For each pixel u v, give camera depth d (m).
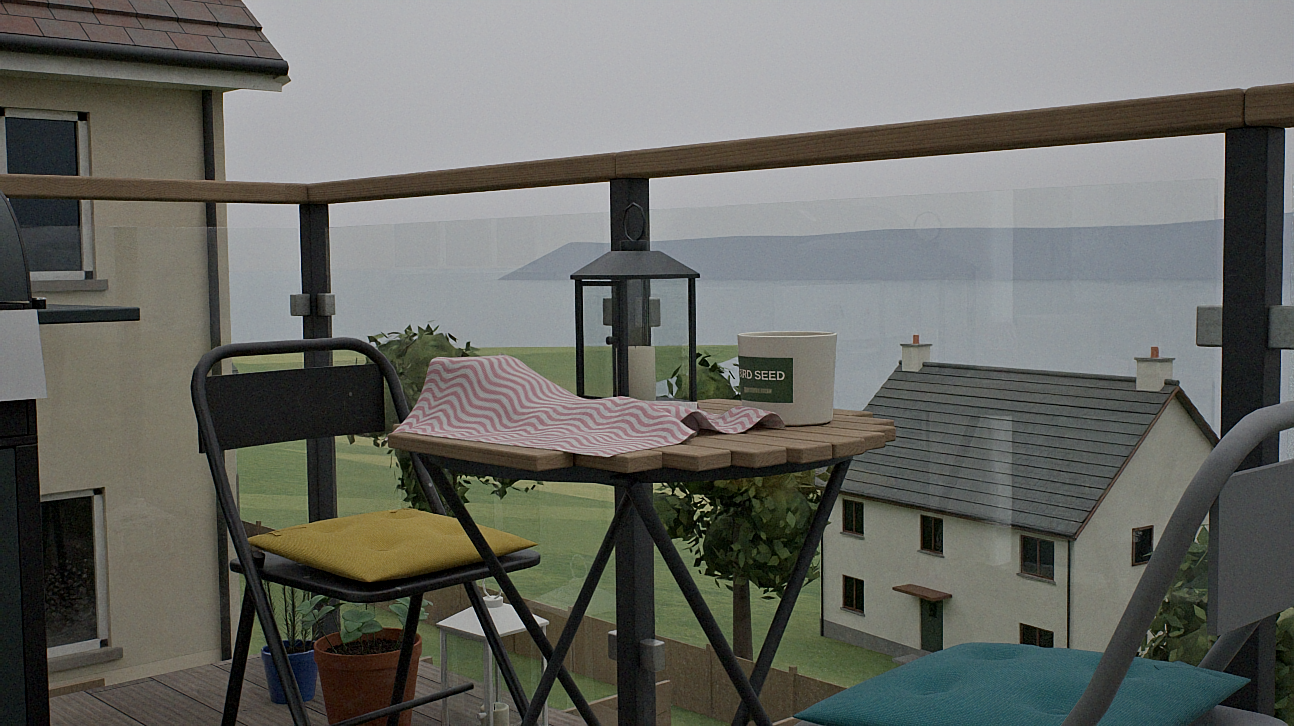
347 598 1.962
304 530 2.157
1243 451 1.055
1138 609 1.080
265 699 2.958
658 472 1.510
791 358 1.688
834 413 1.847
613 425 1.621
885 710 1.305
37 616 2.200
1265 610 1.114
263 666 3.204
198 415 2.157
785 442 1.556
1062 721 1.223
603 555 1.967
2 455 2.152
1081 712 1.116
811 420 1.704
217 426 2.219
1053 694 1.301
